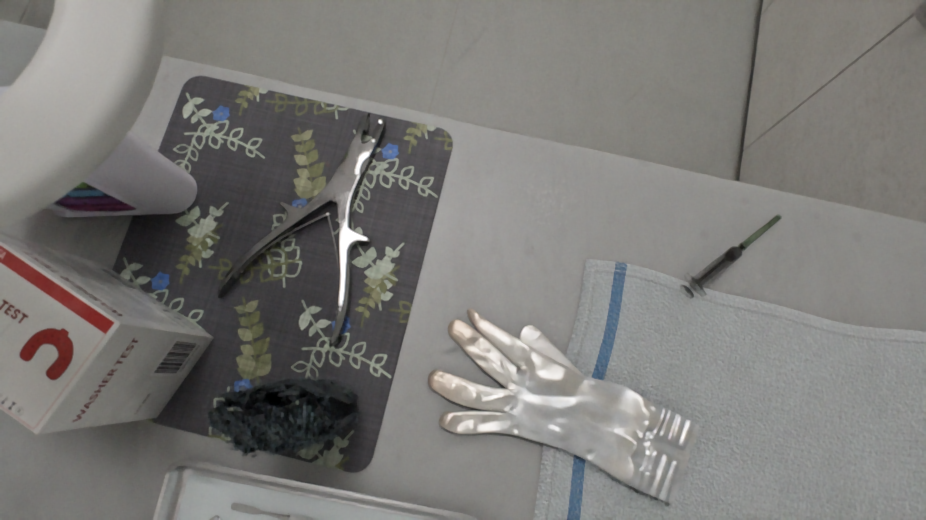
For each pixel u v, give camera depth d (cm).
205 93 59.0
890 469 50.9
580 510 50.0
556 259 55.3
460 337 52.6
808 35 122.6
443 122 58.5
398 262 55.0
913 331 53.6
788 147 120.0
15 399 37.5
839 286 54.8
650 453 49.2
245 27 162.4
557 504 50.1
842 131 101.4
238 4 164.1
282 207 55.3
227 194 56.5
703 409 52.0
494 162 57.6
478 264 55.2
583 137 155.1
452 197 56.7
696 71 159.8
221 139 57.8
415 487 50.6
